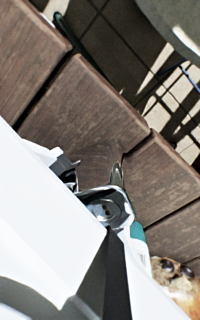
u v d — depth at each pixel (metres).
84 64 0.117
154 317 0.068
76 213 0.073
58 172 0.116
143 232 0.181
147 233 0.194
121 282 0.054
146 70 0.782
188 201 0.168
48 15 0.705
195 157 0.982
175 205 0.171
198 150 0.960
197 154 0.972
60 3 0.684
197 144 0.943
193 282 0.196
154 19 0.163
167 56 0.751
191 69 0.770
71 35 0.638
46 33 0.108
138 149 0.145
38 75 0.120
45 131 0.140
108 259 0.058
